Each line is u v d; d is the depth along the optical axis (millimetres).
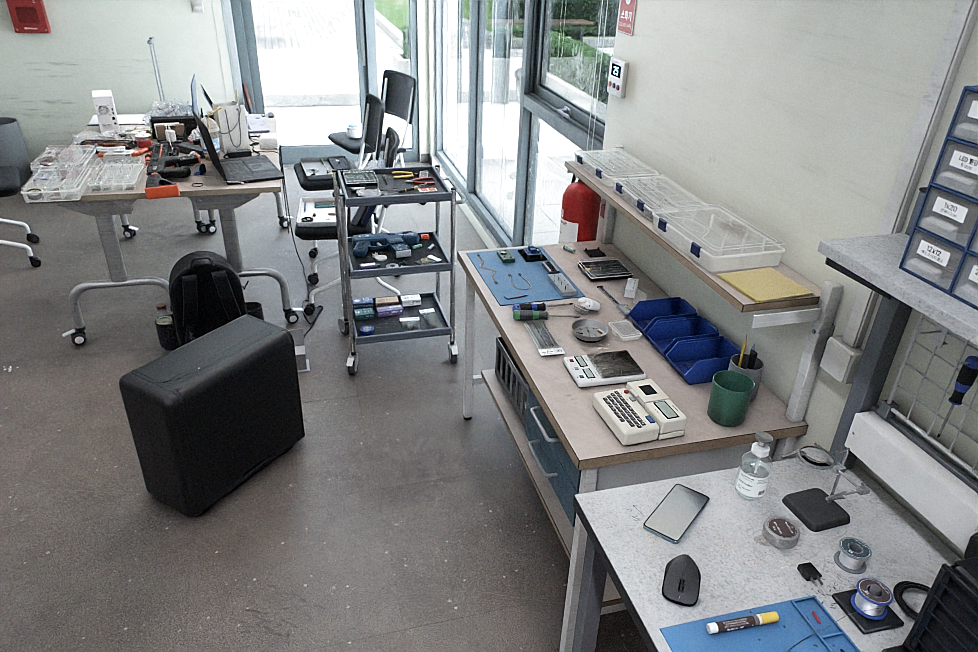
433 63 5597
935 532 1429
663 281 2371
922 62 1348
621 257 2599
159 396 2182
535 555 2323
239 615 2095
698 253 1728
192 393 2227
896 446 1383
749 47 1824
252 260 4235
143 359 3265
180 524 2397
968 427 1332
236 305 3192
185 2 5063
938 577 1070
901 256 1237
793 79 1681
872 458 1443
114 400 2988
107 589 2164
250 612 2104
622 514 1431
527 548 2348
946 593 1072
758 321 1576
